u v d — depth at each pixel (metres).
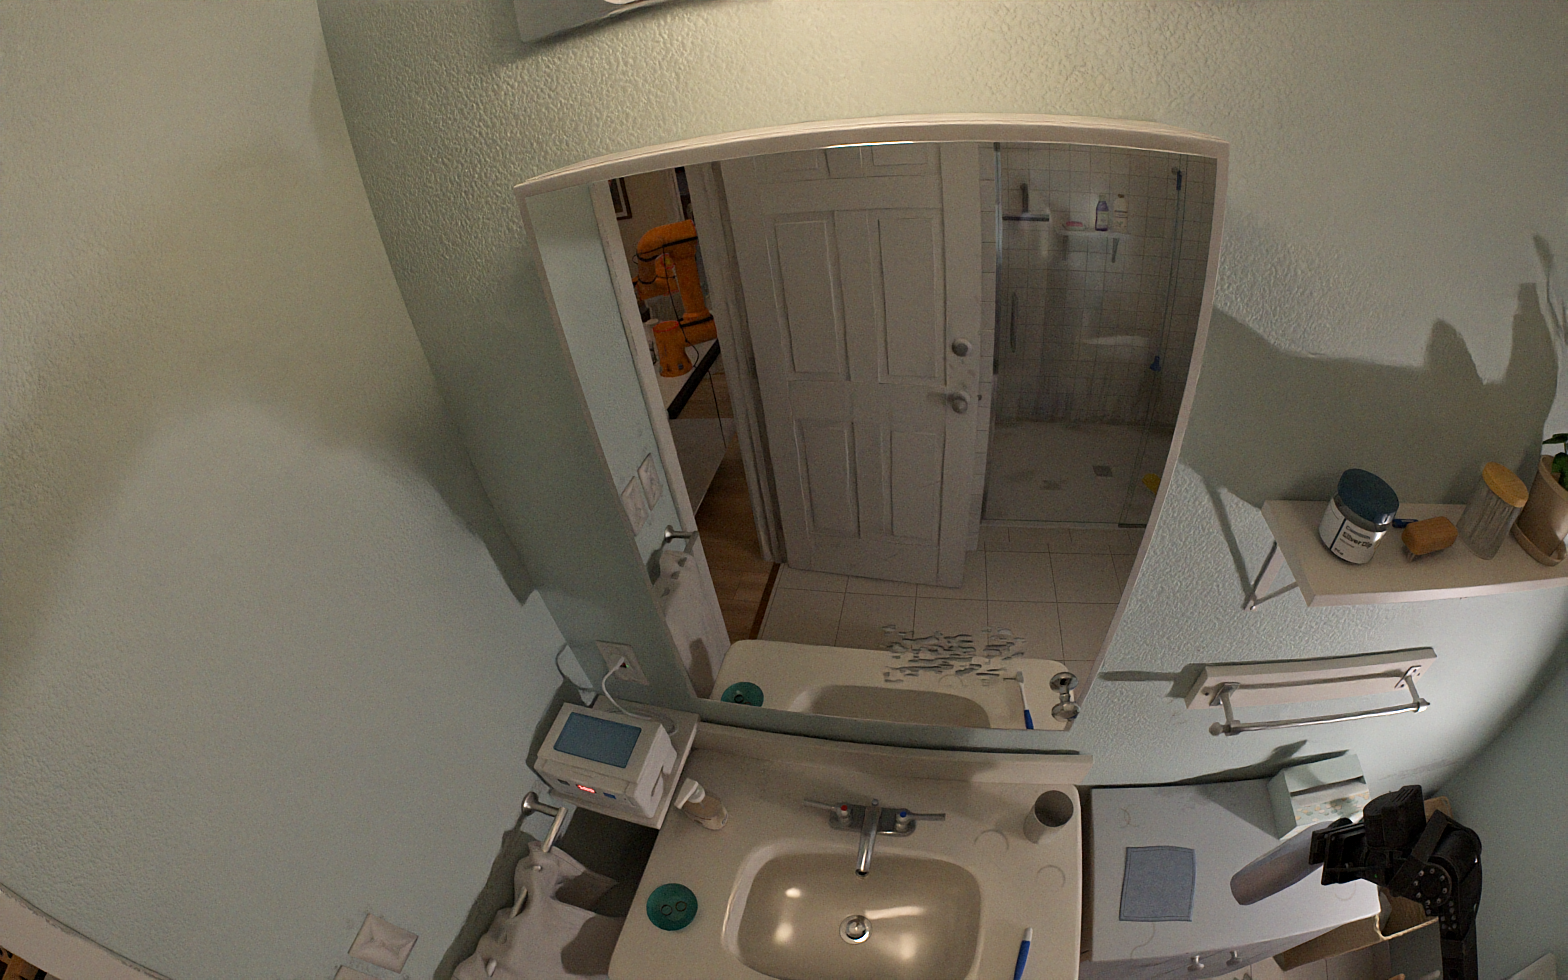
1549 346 0.232
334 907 0.481
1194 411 0.478
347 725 0.563
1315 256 0.347
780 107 0.428
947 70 0.375
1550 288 0.203
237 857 0.380
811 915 0.897
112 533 0.312
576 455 0.729
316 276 0.518
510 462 0.771
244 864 0.385
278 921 0.400
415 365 0.680
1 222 0.172
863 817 0.858
